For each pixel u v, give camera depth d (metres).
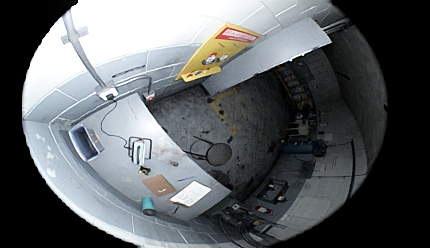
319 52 2.350
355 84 0.834
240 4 0.192
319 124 2.668
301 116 3.465
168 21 0.213
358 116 0.941
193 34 0.355
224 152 1.068
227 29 0.373
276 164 2.509
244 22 0.349
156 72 0.577
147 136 0.561
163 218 0.304
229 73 1.288
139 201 0.353
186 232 0.212
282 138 3.035
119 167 0.408
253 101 2.562
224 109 2.018
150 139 0.556
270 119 2.807
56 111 0.165
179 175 0.569
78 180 0.134
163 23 0.214
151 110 1.390
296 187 1.238
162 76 0.692
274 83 3.749
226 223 0.669
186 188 0.547
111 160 0.399
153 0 0.098
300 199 0.810
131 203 0.288
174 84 1.066
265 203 1.265
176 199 0.476
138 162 0.339
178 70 0.735
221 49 0.632
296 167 1.876
